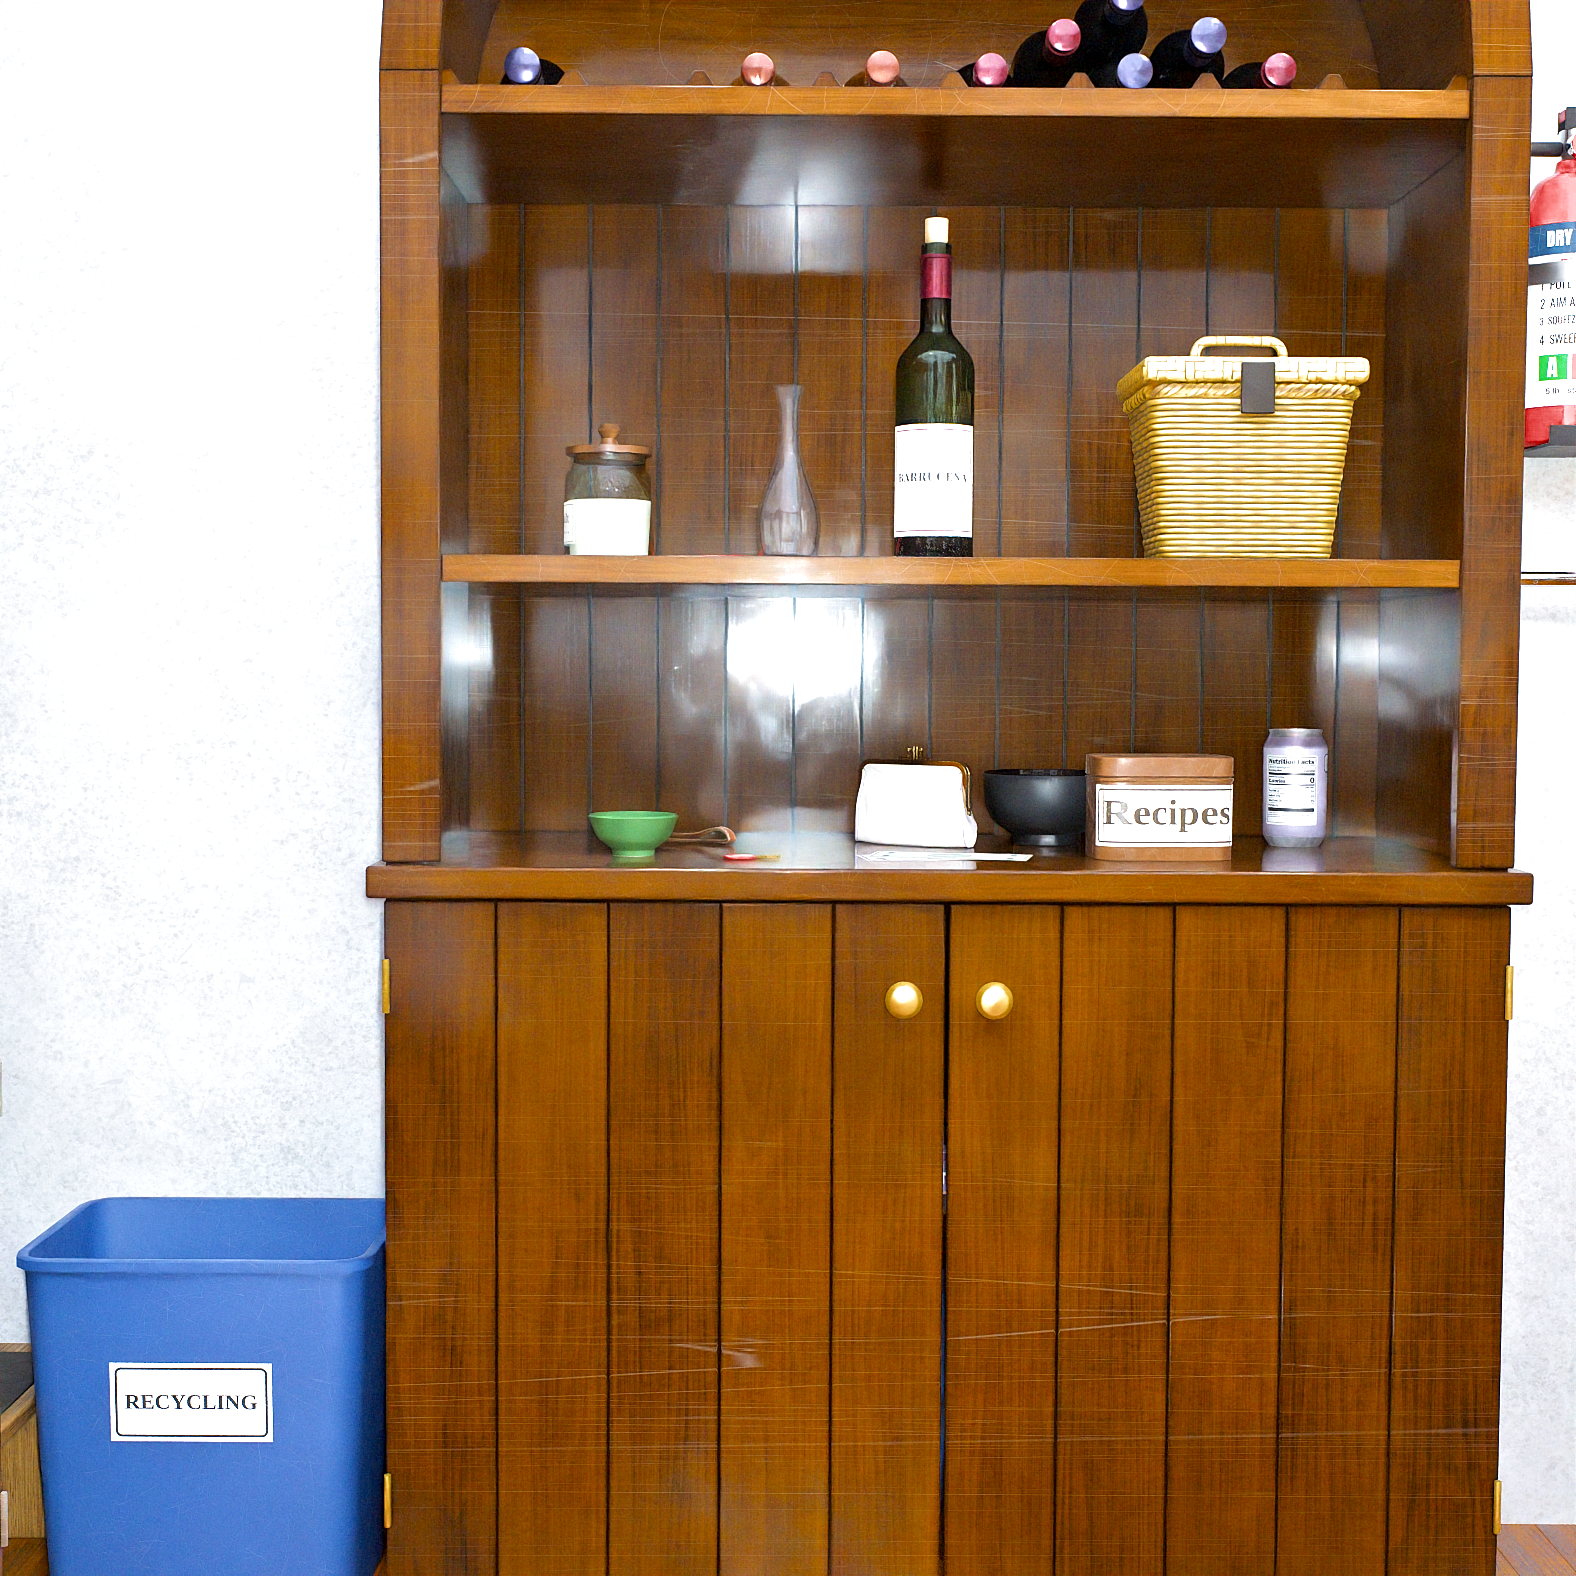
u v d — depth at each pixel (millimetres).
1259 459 2087
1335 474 2091
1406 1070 2070
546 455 2445
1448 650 2200
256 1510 2211
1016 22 2420
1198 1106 2071
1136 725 2461
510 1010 2067
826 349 2439
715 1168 2075
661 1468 2090
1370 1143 2073
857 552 2450
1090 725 2461
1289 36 2421
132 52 2434
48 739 2474
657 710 2458
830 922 2062
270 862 2481
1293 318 2437
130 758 2475
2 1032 2491
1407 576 2053
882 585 2072
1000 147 2154
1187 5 2419
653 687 2458
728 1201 2076
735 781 2464
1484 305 2034
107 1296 2189
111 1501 2210
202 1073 2494
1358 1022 2067
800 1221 2077
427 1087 2071
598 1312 2082
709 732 2461
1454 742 2068
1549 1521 2520
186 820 2478
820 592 2281
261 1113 2496
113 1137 2497
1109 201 2401
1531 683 2470
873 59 2109
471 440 2444
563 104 2031
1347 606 2453
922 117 2038
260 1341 2194
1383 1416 2087
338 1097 2495
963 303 2436
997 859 2141
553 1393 2086
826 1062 2069
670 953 2064
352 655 2469
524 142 2145
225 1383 2197
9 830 2479
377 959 2487
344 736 2473
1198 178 2286
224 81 2435
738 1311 2082
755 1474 2090
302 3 2431
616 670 2457
